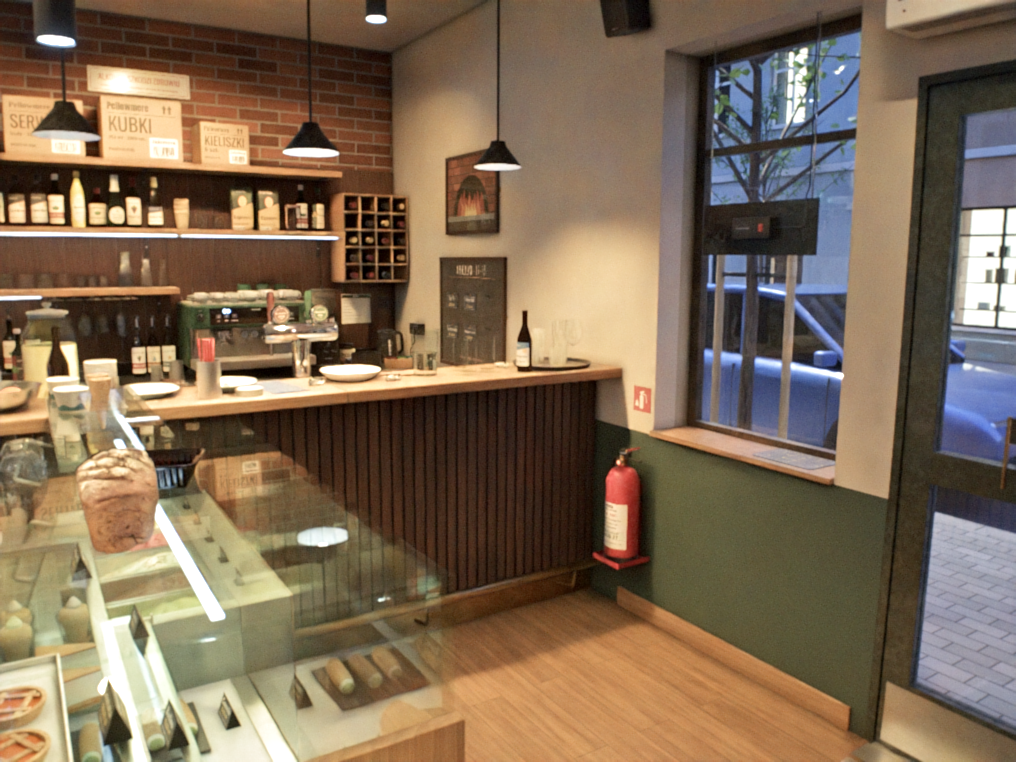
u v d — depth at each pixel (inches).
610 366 139.90
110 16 172.84
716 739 102.60
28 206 168.97
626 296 136.56
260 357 182.44
